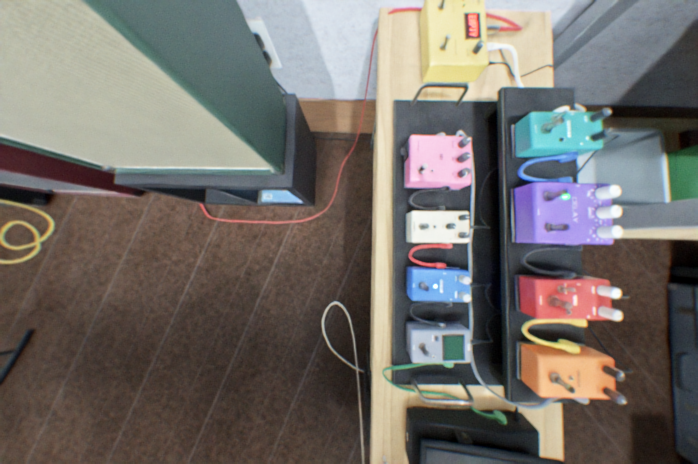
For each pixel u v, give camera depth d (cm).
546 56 34.5
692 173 46.5
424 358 26.7
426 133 31.6
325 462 73.8
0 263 76.8
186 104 23.5
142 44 15.3
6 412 74.2
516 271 24.9
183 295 76.5
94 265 76.9
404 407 31.6
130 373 75.0
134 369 75.1
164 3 16.8
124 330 75.8
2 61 17.9
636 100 59.3
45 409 74.3
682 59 45.9
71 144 34.1
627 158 53.8
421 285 26.7
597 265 77.6
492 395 31.7
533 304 22.0
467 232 26.2
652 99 58.7
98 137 31.6
